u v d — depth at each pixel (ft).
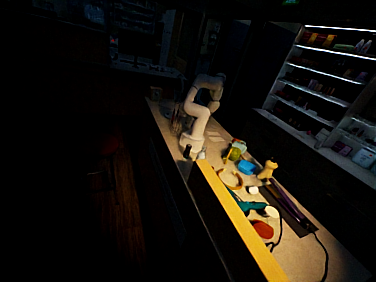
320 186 5.865
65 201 5.230
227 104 12.491
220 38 13.322
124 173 6.773
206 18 15.577
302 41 7.110
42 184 5.510
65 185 5.684
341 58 6.476
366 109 5.865
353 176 5.021
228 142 4.475
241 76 11.509
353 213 5.090
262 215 2.689
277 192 3.237
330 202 5.606
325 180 5.731
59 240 4.344
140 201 5.892
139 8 19.388
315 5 6.410
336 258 2.365
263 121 7.980
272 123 7.453
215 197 2.140
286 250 2.281
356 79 5.537
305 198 6.306
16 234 4.220
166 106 5.516
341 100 6.211
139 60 20.522
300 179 6.467
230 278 1.841
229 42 13.548
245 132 9.010
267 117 7.839
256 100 13.073
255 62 11.141
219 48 13.700
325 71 6.312
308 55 7.523
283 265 2.101
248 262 1.648
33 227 4.441
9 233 4.198
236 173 3.320
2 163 5.788
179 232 3.089
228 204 2.052
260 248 1.676
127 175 6.725
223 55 13.982
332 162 5.482
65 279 3.761
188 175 3.050
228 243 1.916
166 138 3.901
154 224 4.735
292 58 7.519
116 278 3.995
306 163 6.272
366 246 4.834
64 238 4.408
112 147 4.478
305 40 7.005
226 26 12.946
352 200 5.109
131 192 6.108
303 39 7.074
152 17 19.819
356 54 5.533
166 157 3.767
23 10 6.724
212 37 23.456
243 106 12.883
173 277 3.430
